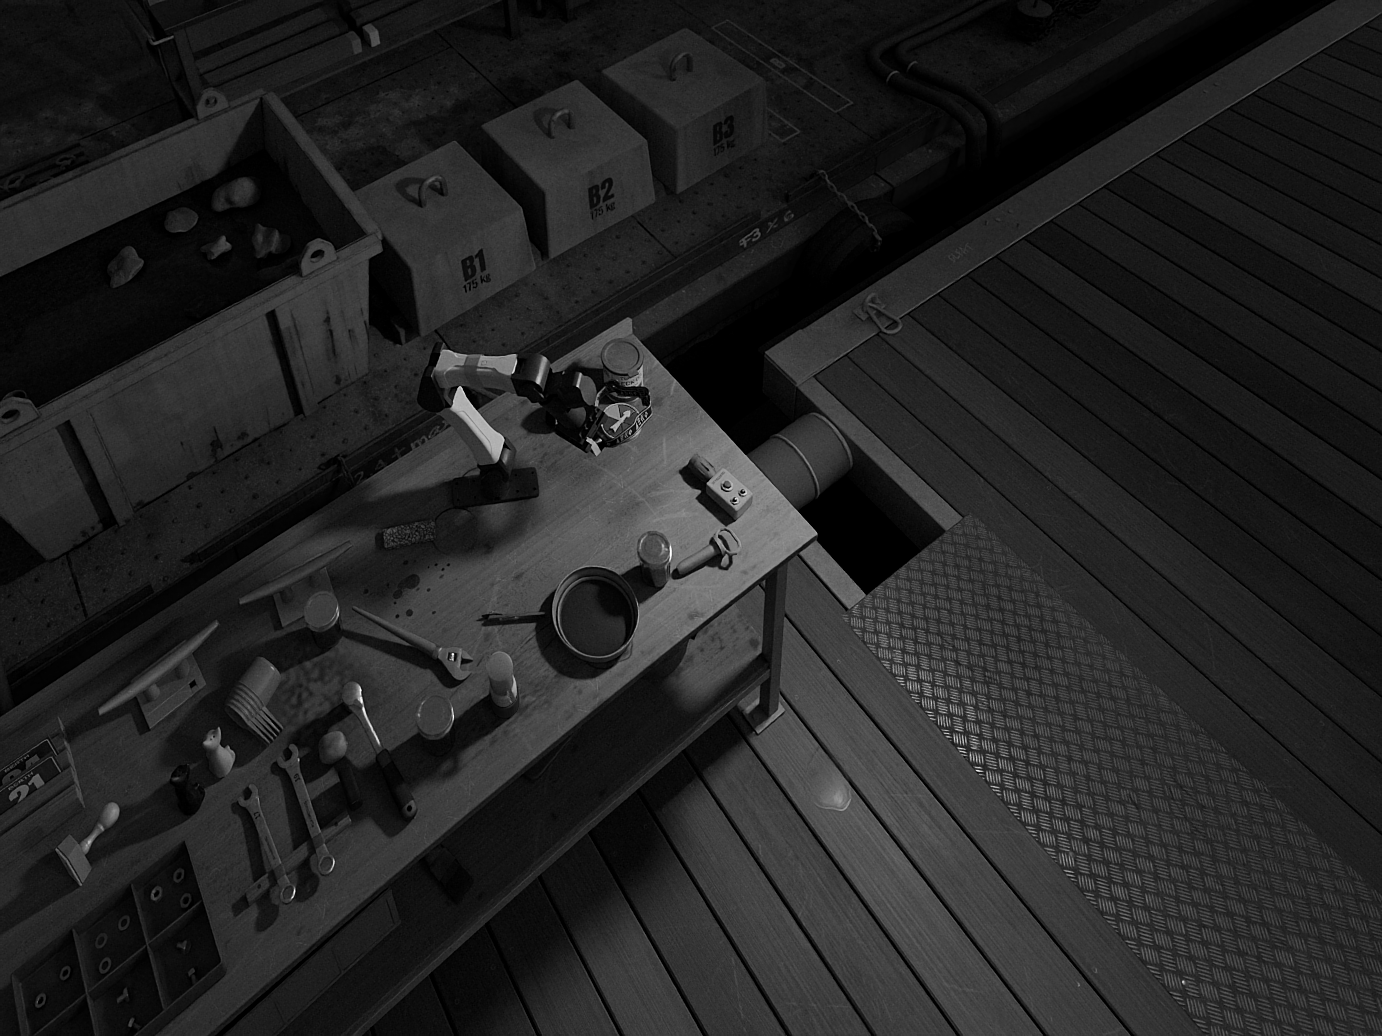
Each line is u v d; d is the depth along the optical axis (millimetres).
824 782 2899
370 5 5206
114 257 3911
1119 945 2643
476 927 2555
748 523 2583
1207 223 4196
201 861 2187
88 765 2333
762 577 2493
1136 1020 2553
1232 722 2956
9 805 2246
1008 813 2831
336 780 2262
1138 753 2908
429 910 2556
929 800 2858
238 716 2358
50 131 5201
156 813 2255
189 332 3288
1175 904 2688
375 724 2330
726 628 2943
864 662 3101
